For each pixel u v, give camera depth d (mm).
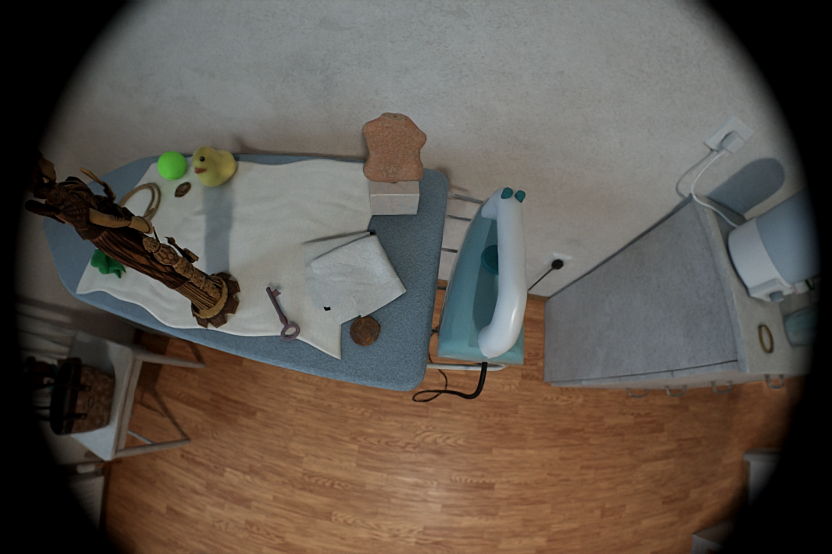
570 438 1073
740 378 519
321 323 343
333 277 355
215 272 358
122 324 970
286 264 371
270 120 531
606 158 495
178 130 545
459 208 770
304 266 371
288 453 983
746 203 447
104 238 150
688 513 885
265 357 321
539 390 1157
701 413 1116
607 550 845
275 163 446
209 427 978
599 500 952
